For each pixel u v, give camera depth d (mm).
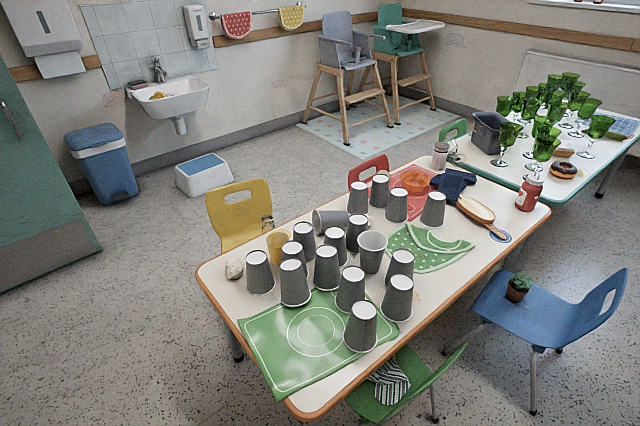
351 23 2888
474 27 2954
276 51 2791
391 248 1175
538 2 2533
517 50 2772
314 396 799
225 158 2734
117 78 2185
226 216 1505
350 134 3044
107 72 2138
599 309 1054
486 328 1509
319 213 1200
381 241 1079
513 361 1389
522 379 1332
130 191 2303
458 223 1282
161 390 1315
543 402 1265
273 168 2604
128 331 1518
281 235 1120
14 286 1703
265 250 1181
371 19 3227
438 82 3410
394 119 3290
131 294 1679
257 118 2965
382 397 1003
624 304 1599
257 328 940
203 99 2254
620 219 2083
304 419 769
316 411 774
